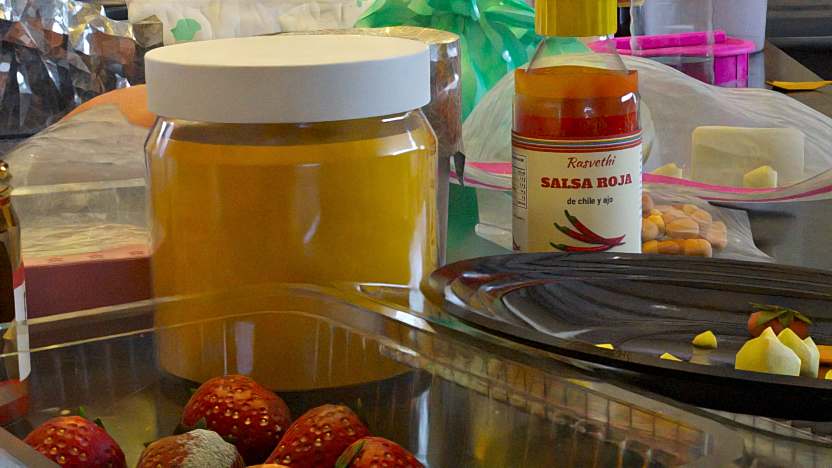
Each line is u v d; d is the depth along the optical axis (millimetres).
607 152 788
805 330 664
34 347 764
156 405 680
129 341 772
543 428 644
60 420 556
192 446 538
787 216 1001
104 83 1021
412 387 696
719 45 1623
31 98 1012
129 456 623
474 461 610
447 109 796
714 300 698
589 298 679
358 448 520
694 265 720
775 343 571
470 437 635
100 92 1020
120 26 1003
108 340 773
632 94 796
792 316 662
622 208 797
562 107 785
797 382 502
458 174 841
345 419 558
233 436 579
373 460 515
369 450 518
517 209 810
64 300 762
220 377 597
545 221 797
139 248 784
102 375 722
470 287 637
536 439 632
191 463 534
